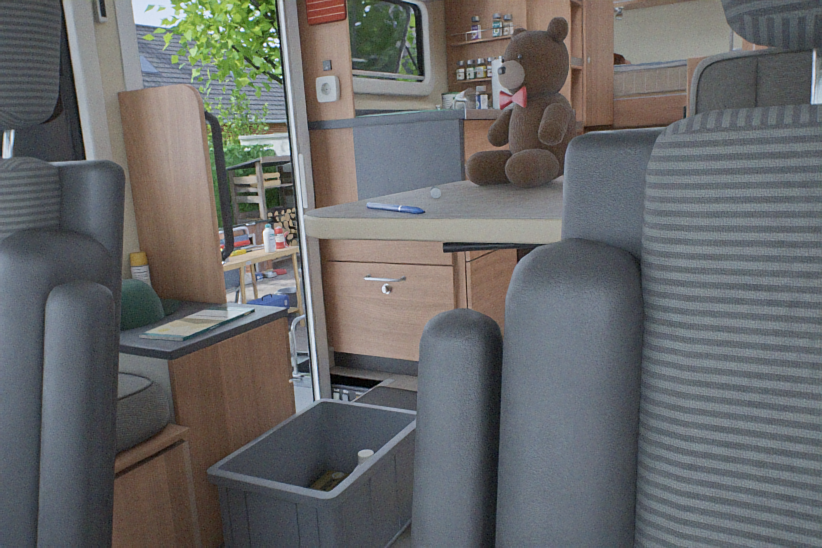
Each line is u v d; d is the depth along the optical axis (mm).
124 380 1330
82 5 1629
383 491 1397
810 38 397
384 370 2499
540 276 413
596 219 481
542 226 690
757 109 397
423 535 457
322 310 2471
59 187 774
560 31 1021
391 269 2343
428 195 1038
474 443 447
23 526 680
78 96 1653
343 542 1270
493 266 2380
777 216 375
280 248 6266
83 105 1654
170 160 1704
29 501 682
